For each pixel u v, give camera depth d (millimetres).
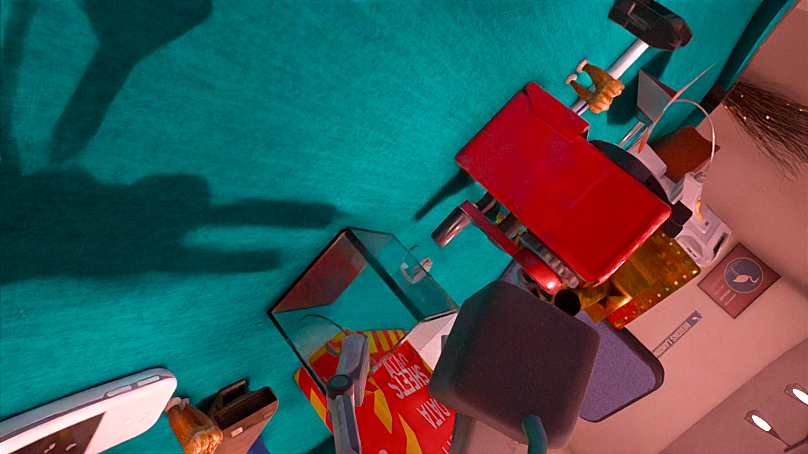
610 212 292
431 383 96
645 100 616
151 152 152
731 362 3698
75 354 197
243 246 230
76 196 143
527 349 84
